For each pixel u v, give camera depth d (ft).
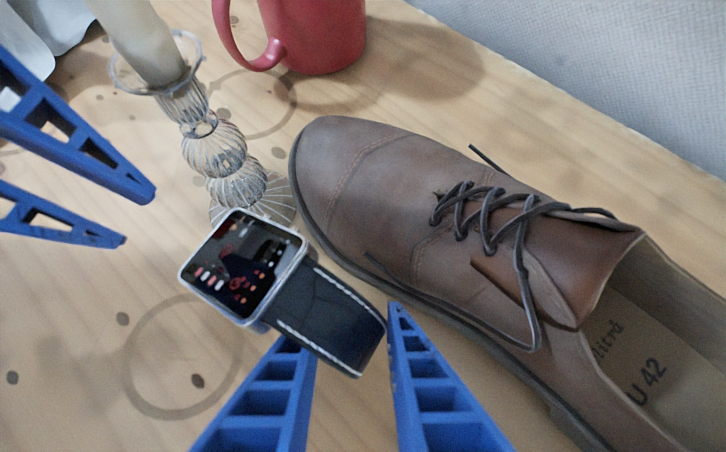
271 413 0.319
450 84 0.932
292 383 0.317
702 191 0.802
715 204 0.789
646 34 0.781
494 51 1.065
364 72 0.949
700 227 0.766
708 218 0.775
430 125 0.877
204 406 0.622
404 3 1.064
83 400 0.625
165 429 0.607
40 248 0.741
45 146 0.304
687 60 0.764
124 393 0.630
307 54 0.881
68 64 0.957
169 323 0.679
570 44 0.904
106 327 0.676
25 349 0.659
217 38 1.000
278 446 0.254
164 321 0.681
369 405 0.623
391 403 0.625
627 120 0.940
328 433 0.606
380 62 0.964
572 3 0.836
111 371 0.644
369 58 0.970
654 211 0.781
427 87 0.928
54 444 0.598
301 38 0.841
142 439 0.601
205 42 0.993
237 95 0.914
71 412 0.617
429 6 1.110
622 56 0.843
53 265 0.726
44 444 0.598
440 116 0.888
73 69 0.950
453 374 0.332
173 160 0.832
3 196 0.305
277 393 0.312
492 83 0.934
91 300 0.697
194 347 0.662
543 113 0.893
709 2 0.678
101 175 0.329
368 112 0.893
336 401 0.626
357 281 0.714
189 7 1.054
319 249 0.742
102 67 0.953
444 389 0.320
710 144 0.847
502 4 0.950
